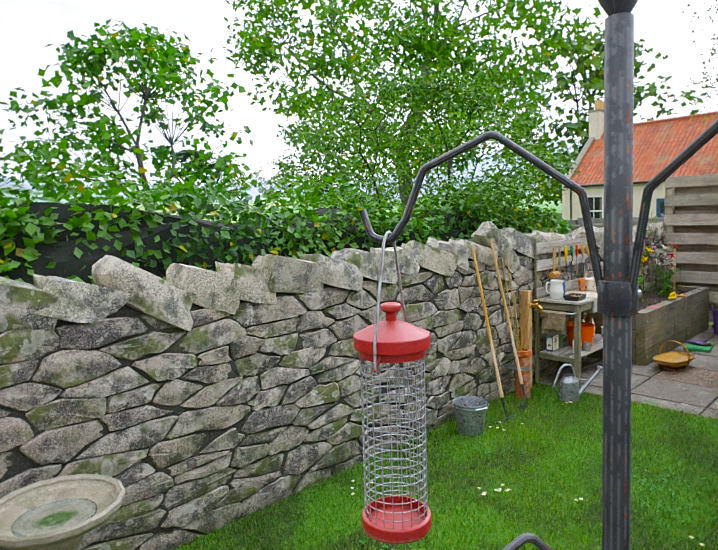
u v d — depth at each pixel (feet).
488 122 22.845
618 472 1.652
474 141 1.782
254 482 10.091
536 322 17.202
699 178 24.558
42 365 7.619
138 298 8.447
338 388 11.492
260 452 10.166
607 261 1.631
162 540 8.888
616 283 1.601
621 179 1.590
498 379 14.310
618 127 1.583
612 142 1.594
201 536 9.372
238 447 9.871
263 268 10.047
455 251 14.204
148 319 8.661
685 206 25.367
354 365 11.843
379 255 12.205
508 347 16.253
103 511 6.279
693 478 10.874
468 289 14.710
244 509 9.994
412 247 13.142
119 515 8.370
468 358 14.830
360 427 12.003
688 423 13.684
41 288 7.888
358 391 11.960
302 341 10.860
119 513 8.368
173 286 8.901
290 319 10.563
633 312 1.606
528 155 1.716
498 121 23.037
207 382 9.394
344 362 11.572
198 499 9.313
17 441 7.421
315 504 10.326
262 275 10.072
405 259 12.821
